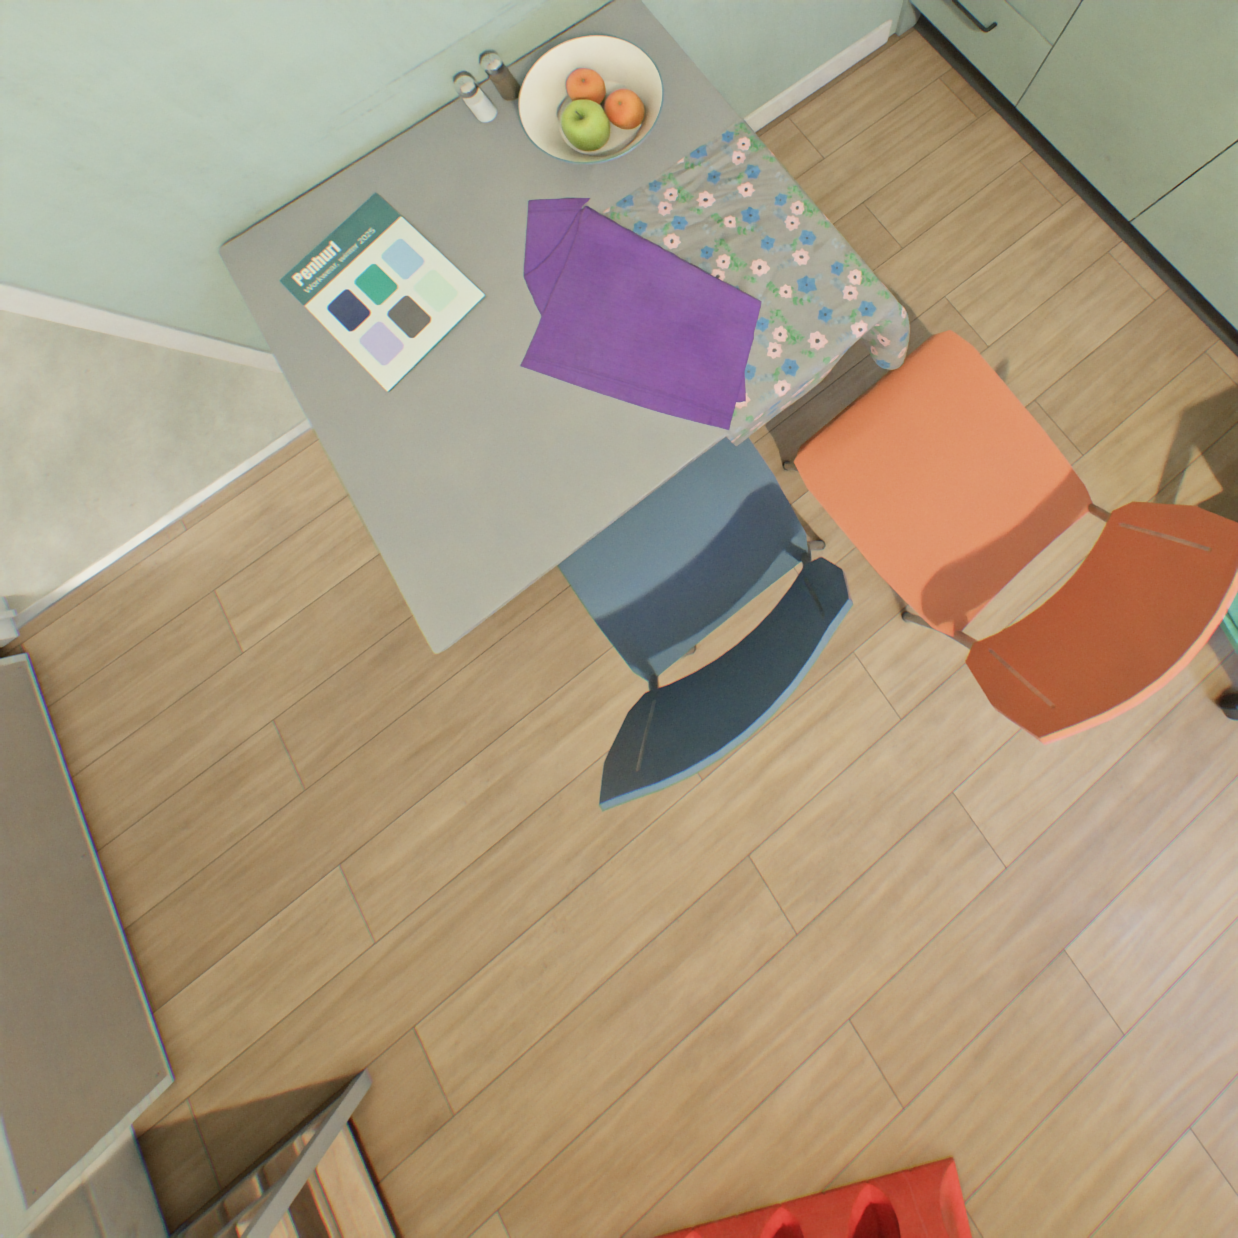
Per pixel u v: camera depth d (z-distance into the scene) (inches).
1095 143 59.99
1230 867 53.13
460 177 39.91
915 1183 47.52
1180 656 28.86
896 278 67.85
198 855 55.46
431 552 33.92
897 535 44.09
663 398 35.61
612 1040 51.21
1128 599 33.96
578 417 35.64
